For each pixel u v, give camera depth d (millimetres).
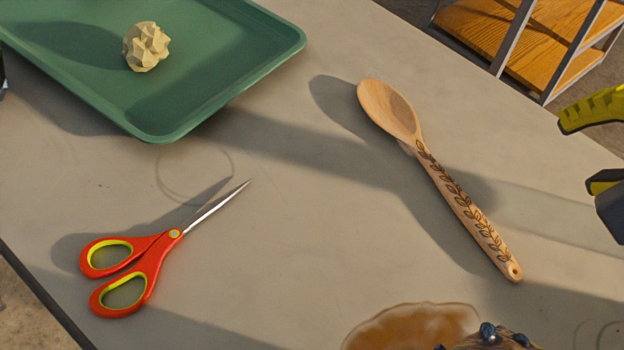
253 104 677
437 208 620
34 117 612
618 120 379
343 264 556
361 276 551
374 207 607
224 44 733
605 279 594
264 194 595
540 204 648
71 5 738
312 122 673
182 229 545
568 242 618
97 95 640
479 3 2157
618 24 1923
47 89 641
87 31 709
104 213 550
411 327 523
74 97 640
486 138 704
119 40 707
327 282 541
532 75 1914
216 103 637
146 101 647
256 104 678
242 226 566
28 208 539
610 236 634
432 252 582
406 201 619
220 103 638
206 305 506
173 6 768
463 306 547
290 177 615
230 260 539
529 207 642
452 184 625
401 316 529
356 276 550
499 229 615
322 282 540
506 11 2154
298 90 705
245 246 552
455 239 597
